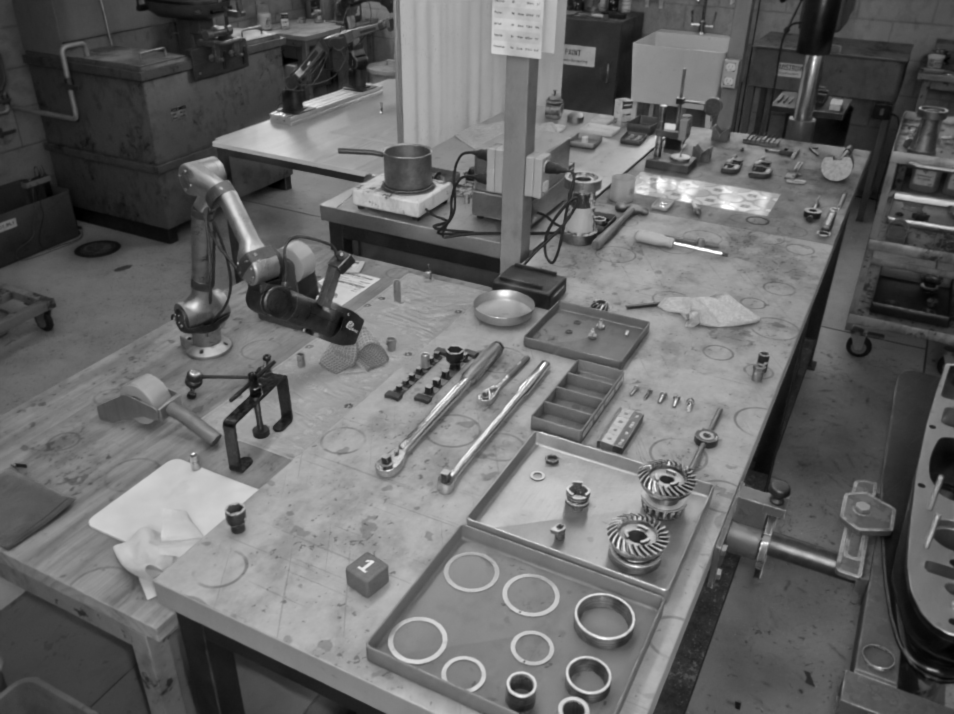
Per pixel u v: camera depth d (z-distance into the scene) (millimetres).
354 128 3764
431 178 2488
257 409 1618
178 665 1905
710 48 5327
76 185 4677
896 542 1243
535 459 1473
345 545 1288
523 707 1030
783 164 2941
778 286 2094
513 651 1114
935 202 3747
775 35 5069
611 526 1258
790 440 3071
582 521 1337
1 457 1628
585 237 2285
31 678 1479
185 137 4430
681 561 1225
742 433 1553
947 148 3303
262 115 4911
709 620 2156
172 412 1658
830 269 3289
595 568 1220
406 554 1273
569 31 5352
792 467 2934
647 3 5496
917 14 4856
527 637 1136
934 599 1045
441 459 1475
